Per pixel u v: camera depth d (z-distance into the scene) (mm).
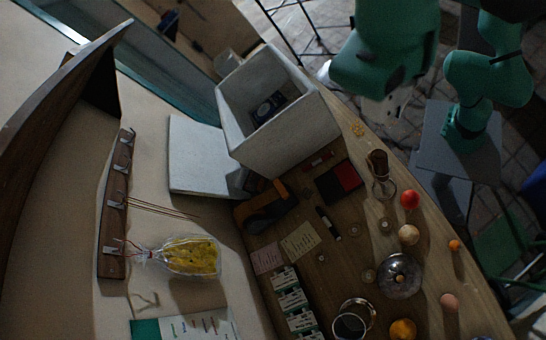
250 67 821
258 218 664
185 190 627
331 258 570
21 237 182
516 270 575
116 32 368
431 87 1229
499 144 480
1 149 85
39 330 132
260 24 3280
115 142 513
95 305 240
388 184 555
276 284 587
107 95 493
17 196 159
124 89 676
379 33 139
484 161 506
